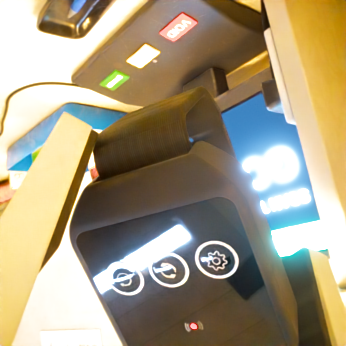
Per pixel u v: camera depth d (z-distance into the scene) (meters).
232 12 0.440
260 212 0.082
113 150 0.087
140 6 0.437
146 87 0.555
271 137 0.443
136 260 0.084
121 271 0.086
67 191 0.071
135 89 0.559
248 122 0.460
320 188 0.297
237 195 0.073
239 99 0.464
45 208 0.066
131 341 0.093
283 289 0.083
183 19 0.431
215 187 0.074
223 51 0.494
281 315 0.080
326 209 0.294
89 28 0.431
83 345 0.946
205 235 0.078
